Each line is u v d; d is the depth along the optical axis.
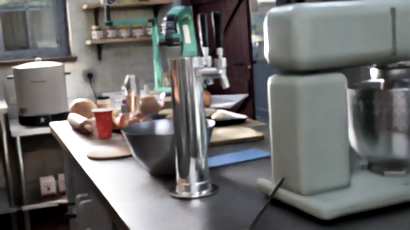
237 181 1.495
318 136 1.161
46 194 4.166
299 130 1.157
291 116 1.173
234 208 1.270
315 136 1.158
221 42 1.315
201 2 4.596
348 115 1.301
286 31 1.144
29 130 3.927
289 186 1.215
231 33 4.194
